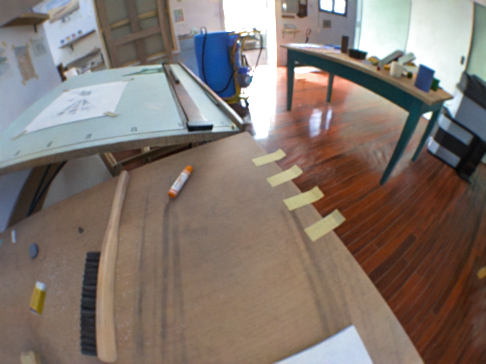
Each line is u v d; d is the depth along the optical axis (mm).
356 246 921
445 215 918
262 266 199
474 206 881
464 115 896
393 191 1151
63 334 120
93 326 130
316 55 1246
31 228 239
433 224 899
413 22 1357
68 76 953
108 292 164
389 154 1441
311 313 156
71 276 183
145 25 1090
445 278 624
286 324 151
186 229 239
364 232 972
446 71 1306
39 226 243
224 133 392
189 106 447
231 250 215
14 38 260
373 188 1193
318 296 167
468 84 731
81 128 321
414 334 486
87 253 195
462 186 1060
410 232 906
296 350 130
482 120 736
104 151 300
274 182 284
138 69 884
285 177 290
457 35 837
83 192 302
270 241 220
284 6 2661
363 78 1018
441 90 814
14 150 224
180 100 476
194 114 411
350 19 3270
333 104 2171
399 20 1559
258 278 189
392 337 114
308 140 1633
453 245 744
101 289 158
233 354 133
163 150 1447
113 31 999
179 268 202
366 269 818
